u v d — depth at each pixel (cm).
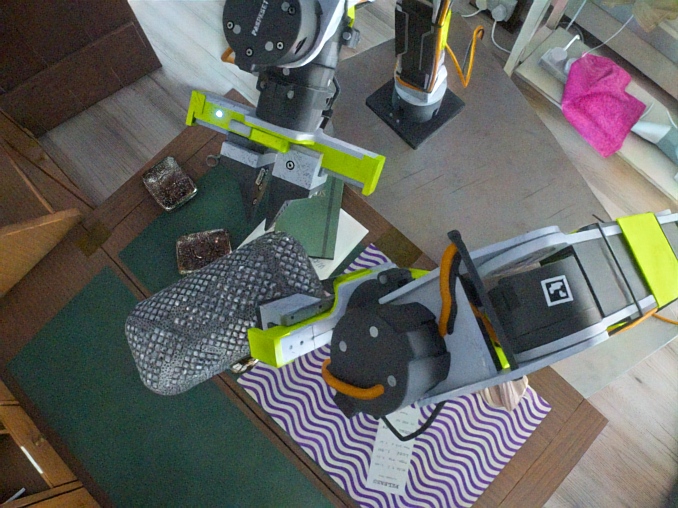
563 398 76.6
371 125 95.2
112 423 76.0
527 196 91.0
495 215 90.0
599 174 170.5
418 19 63.7
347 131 94.9
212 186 86.8
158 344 45.4
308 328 35.1
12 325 80.3
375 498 72.8
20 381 77.8
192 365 44.8
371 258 82.9
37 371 78.2
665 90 180.3
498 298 28.1
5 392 75.5
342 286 37.2
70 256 83.6
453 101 94.8
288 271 45.5
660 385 150.7
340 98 96.9
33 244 79.4
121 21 154.3
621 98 155.7
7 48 136.9
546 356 25.8
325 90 40.9
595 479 143.4
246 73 182.6
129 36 158.9
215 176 87.3
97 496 73.0
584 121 157.1
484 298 25.7
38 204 86.3
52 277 82.6
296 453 74.8
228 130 44.6
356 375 28.4
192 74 182.9
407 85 82.3
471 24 188.2
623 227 34.3
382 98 95.1
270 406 76.6
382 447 74.8
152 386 45.3
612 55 184.5
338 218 83.4
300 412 76.4
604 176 170.3
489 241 88.7
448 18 64.4
